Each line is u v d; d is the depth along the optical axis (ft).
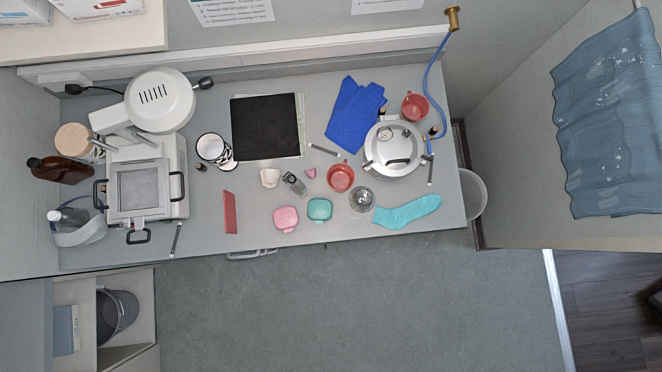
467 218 5.847
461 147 7.044
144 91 3.104
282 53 3.726
